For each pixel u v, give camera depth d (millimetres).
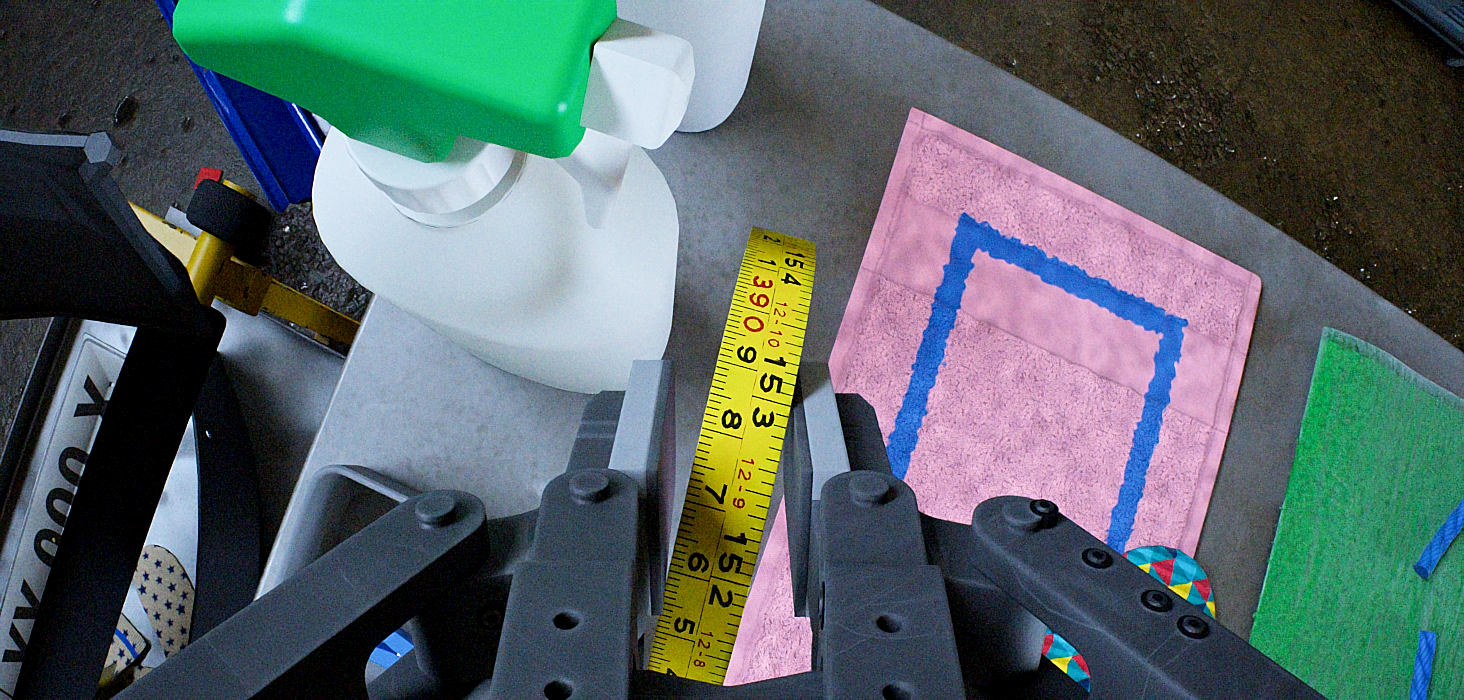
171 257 416
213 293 552
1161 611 93
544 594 88
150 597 873
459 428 387
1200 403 414
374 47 121
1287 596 408
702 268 403
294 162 1039
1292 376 425
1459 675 414
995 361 406
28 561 860
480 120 131
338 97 141
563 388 377
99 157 218
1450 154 1413
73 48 1210
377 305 388
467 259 210
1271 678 83
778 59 415
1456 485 423
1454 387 435
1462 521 411
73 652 501
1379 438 416
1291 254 431
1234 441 419
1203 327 417
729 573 134
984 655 110
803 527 125
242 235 544
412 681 111
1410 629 413
